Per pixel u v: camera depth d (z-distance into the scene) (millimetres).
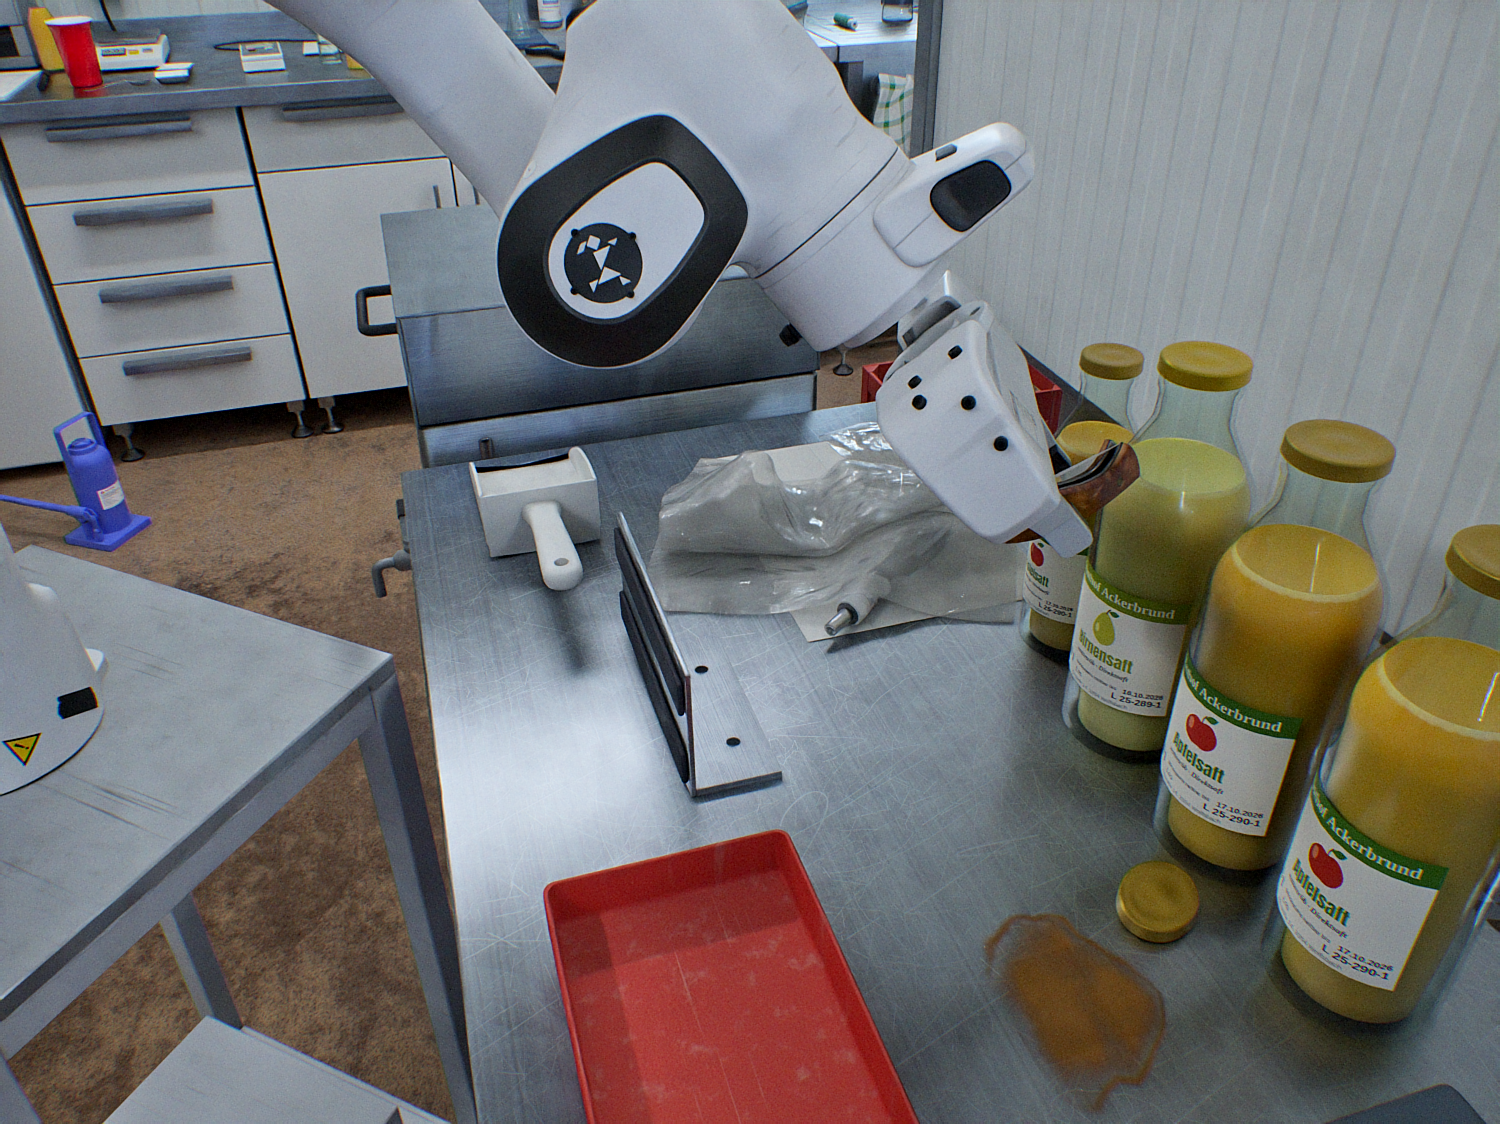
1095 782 744
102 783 786
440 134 583
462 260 1237
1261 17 851
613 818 723
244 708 849
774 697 818
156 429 3190
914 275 509
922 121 1382
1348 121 791
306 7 520
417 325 1119
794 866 652
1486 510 738
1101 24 1036
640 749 775
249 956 1731
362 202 2837
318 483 2926
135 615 948
